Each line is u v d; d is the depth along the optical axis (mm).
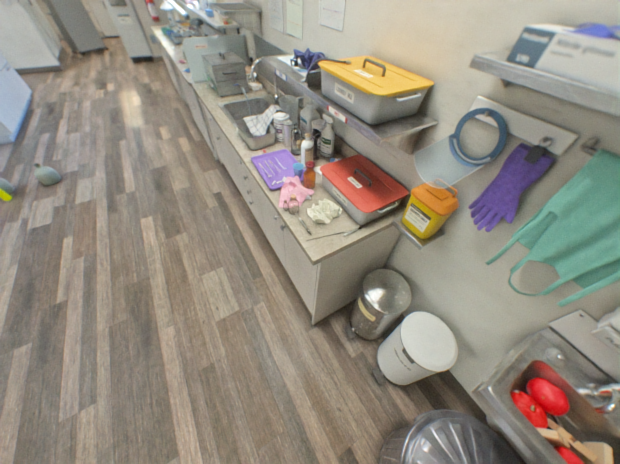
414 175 1148
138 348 1563
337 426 1346
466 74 803
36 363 1482
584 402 766
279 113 1577
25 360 1490
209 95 2141
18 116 3285
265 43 1973
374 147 1315
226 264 2015
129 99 4108
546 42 527
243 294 1844
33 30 4370
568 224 647
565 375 801
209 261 2027
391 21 963
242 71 2064
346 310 1796
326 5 1232
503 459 867
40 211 2317
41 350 1531
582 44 485
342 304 1757
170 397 1400
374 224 1174
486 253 976
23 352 1519
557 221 665
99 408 1352
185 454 1244
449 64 837
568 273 693
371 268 1533
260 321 1713
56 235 2136
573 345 824
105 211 2355
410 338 1165
